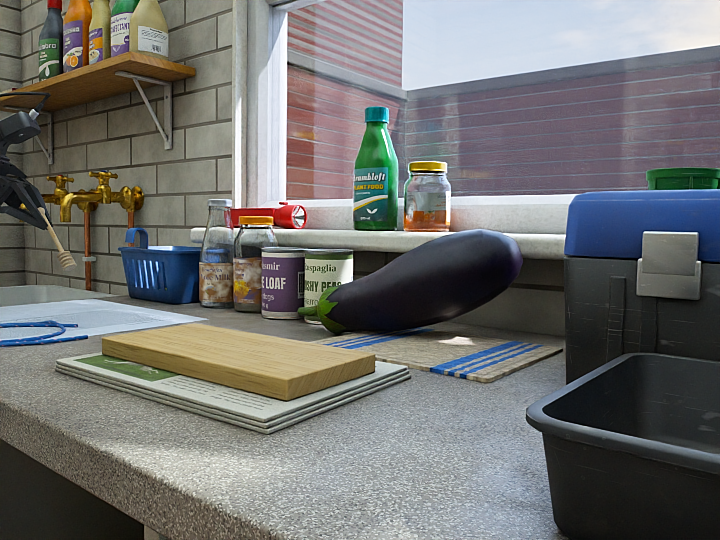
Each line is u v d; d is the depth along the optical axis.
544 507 0.306
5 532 1.015
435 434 0.415
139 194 1.432
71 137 1.638
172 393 0.467
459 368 0.596
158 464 0.354
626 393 0.387
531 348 0.701
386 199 0.939
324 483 0.333
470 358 0.642
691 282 0.439
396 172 0.948
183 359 0.519
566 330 0.513
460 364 0.613
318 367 0.485
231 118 1.215
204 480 0.333
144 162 1.419
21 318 0.882
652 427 0.402
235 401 0.447
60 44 1.480
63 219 1.296
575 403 0.316
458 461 0.367
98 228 1.569
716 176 0.656
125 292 1.501
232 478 0.337
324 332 0.811
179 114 1.323
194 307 1.036
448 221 0.899
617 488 0.251
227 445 0.388
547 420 0.264
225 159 1.233
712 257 0.434
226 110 1.223
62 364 0.563
